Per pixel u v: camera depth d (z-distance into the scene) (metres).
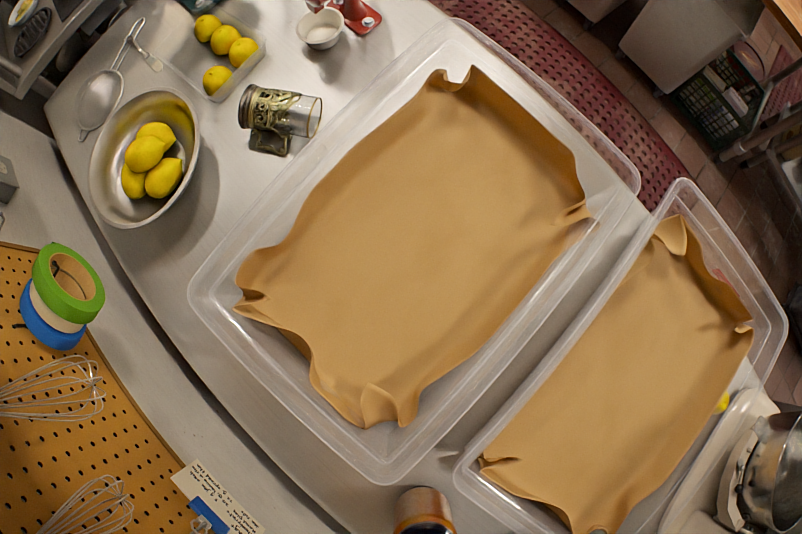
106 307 0.651
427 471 0.636
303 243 0.658
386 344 0.648
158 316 0.655
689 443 0.574
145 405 0.562
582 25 1.590
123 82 0.696
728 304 0.633
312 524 0.690
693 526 0.569
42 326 0.373
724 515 0.495
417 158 0.673
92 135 0.686
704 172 1.533
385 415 0.614
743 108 1.339
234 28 0.677
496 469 0.623
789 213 1.526
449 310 0.652
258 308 0.638
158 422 0.560
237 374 0.647
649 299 0.651
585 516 0.614
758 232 1.514
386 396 0.600
